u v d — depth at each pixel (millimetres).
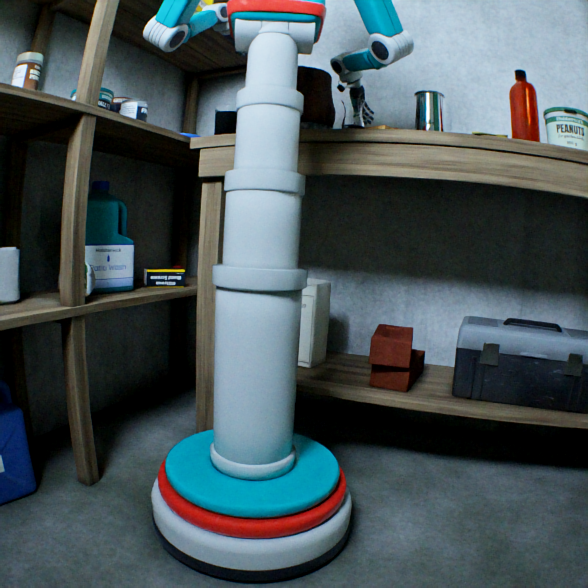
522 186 790
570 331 947
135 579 605
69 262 798
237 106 682
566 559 611
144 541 718
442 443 1226
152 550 695
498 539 729
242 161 683
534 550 667
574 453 1076
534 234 1164
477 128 1185
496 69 1121
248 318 690
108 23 732
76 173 769
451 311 1300
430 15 1168
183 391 1590
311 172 966
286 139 674
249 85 674
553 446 1144
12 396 957
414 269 1330
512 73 1102
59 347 1135
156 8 935
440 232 1283
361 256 1390
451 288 1291
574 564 588
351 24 1280
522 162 781
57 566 587
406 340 1026
